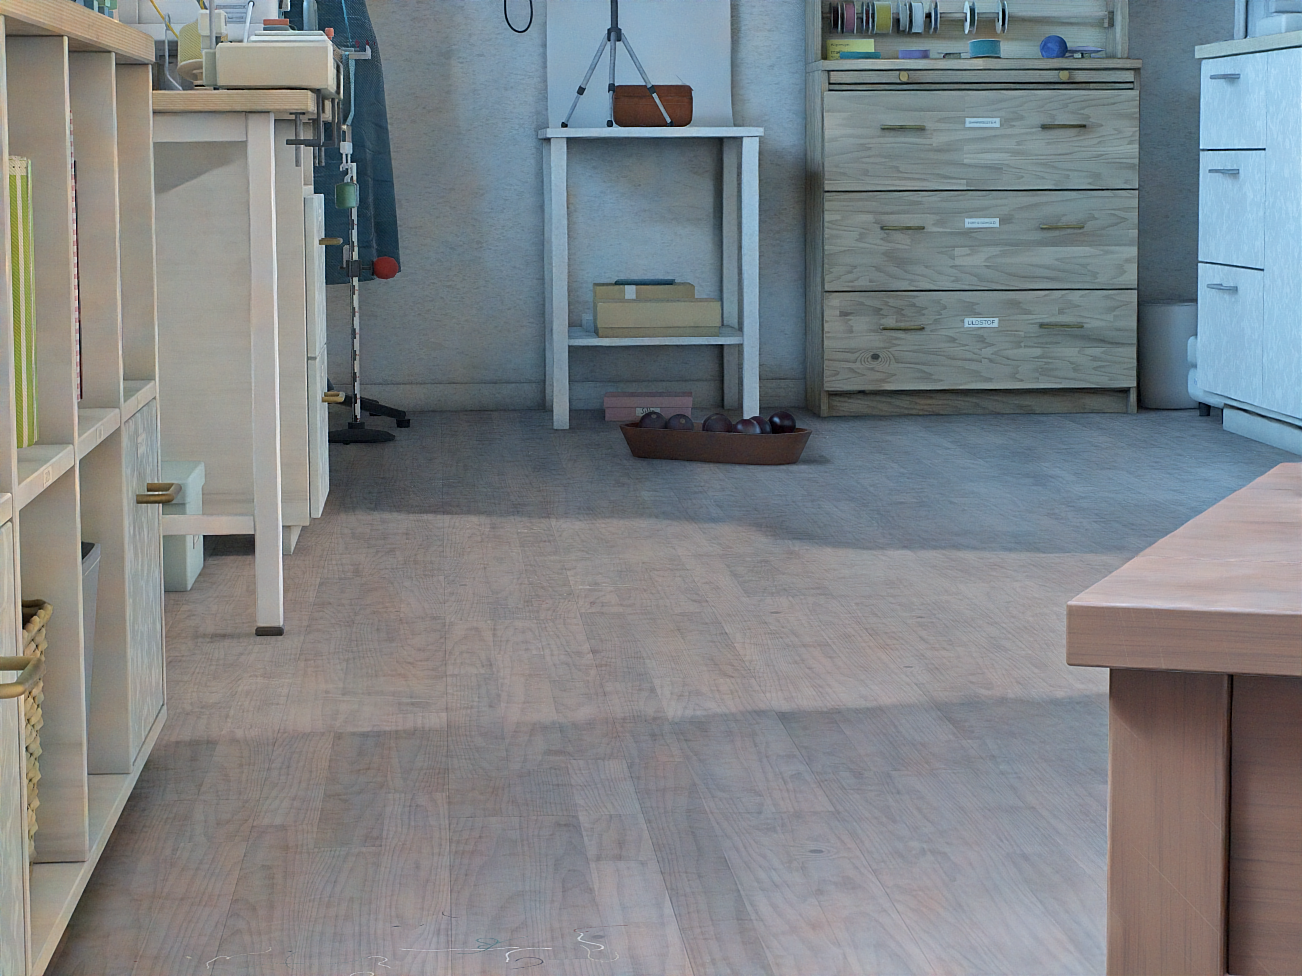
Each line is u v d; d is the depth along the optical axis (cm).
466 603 444.3
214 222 492.1
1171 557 111.2
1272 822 100.6
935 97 750.1
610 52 733.4
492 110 778.3
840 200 751.2
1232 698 100.6
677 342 731.2
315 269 494.8
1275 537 116.7
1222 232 690.5
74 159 286.4
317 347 497.2
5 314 214.4
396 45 774.8
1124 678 101.2
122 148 323.1
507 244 782.2
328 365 782.4
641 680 377.8
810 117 771.8
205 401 495.1
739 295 787.7
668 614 432.4
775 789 312.2
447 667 388.4
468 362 784.8
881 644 404.6
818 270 759.8
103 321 288.3
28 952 219.6
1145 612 99.5
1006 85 752.7
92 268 287.7
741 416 762.5
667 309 732.2
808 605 440.2
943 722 348.5
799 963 244.7
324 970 243.5
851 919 258.7
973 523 537.3
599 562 488.5
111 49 282.8
